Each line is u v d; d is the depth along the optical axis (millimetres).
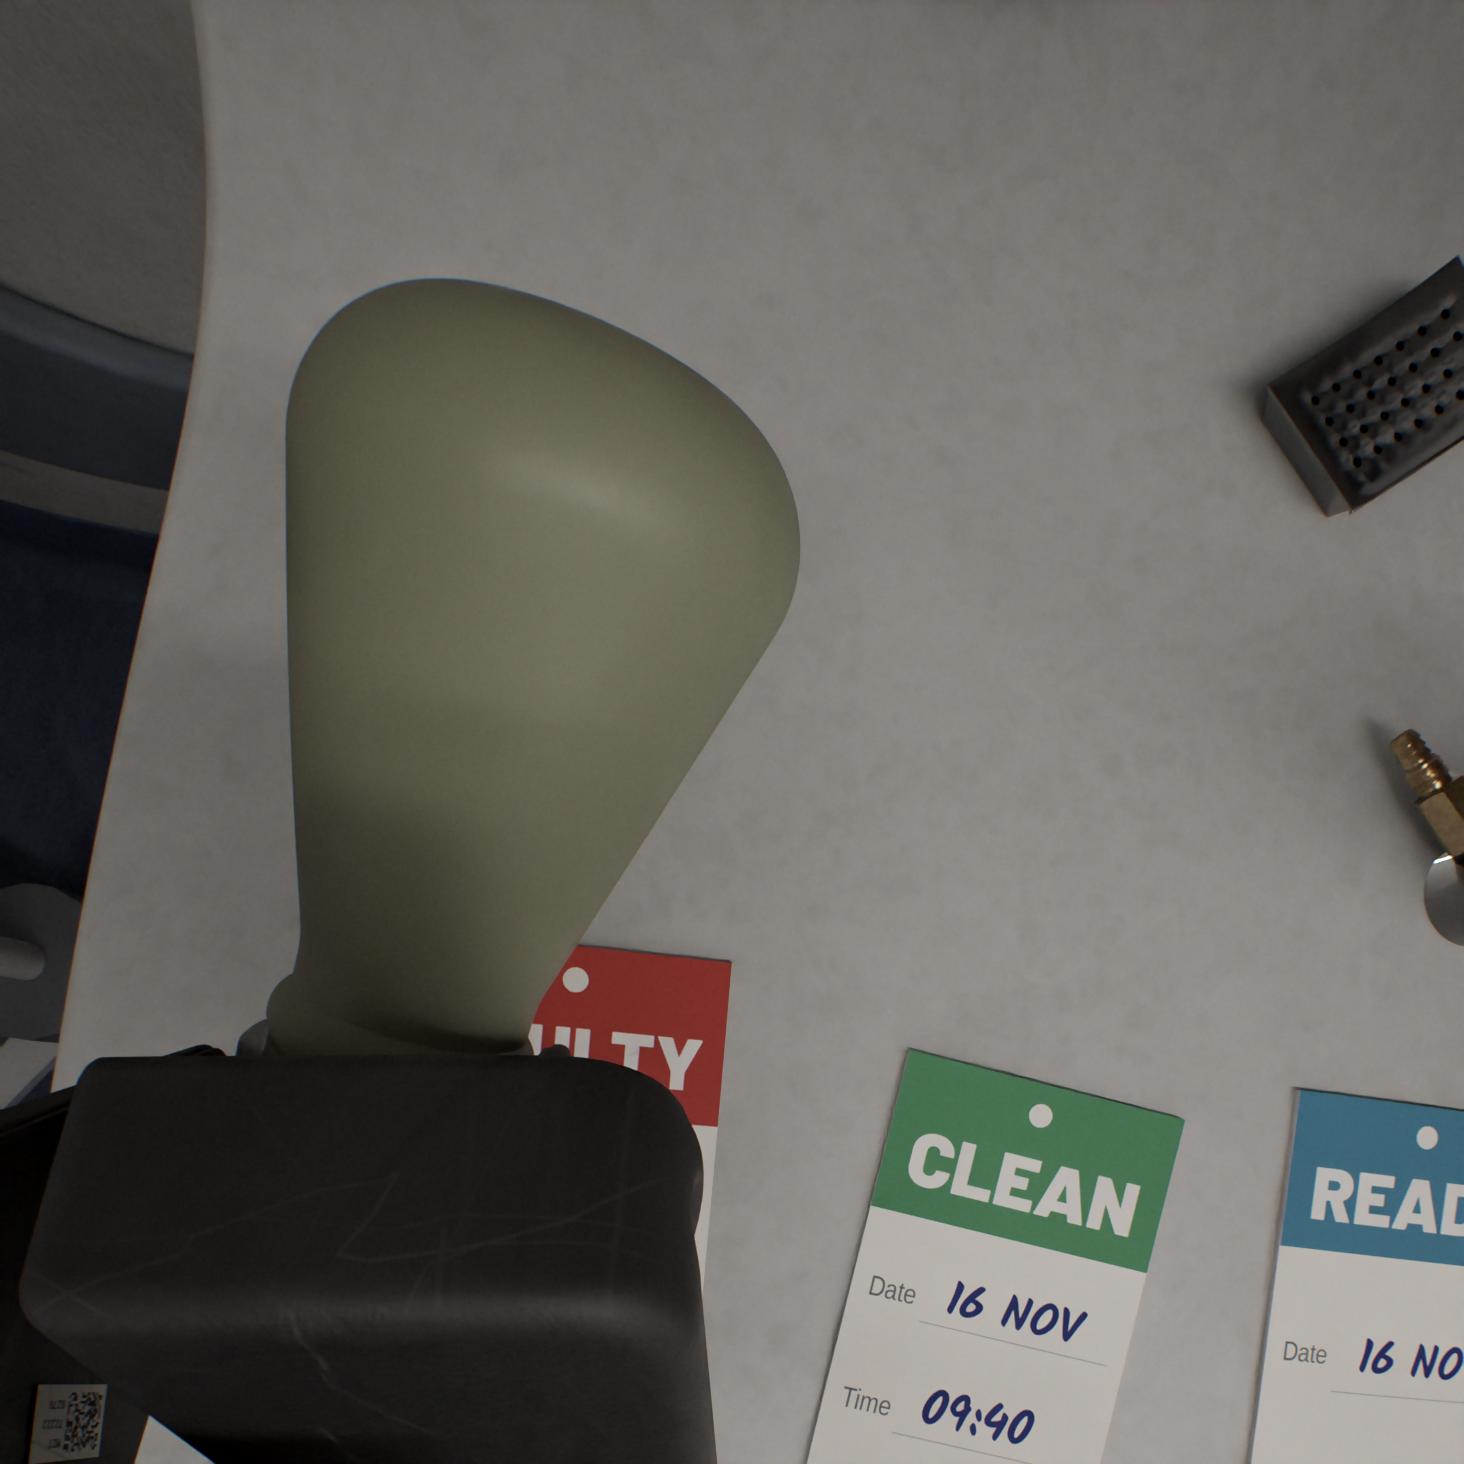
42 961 806
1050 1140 225
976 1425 225
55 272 638
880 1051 223
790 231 216
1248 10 225
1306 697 230
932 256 220
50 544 1001
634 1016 216
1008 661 223
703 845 218
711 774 218
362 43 207
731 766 218
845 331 218
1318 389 217
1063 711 225
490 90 210
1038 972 226
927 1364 224
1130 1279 228
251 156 206
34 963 797
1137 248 224
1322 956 232
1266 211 227
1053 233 222
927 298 220
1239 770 229
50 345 665
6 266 649
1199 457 227
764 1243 221
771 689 219
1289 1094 232
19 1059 919
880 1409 223
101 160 556
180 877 208
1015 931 225
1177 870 228
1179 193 225
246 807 209
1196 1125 230
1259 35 226
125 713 206
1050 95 221
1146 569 226
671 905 218
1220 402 227
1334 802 232
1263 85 226
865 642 220
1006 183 221
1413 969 234
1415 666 233
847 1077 222
